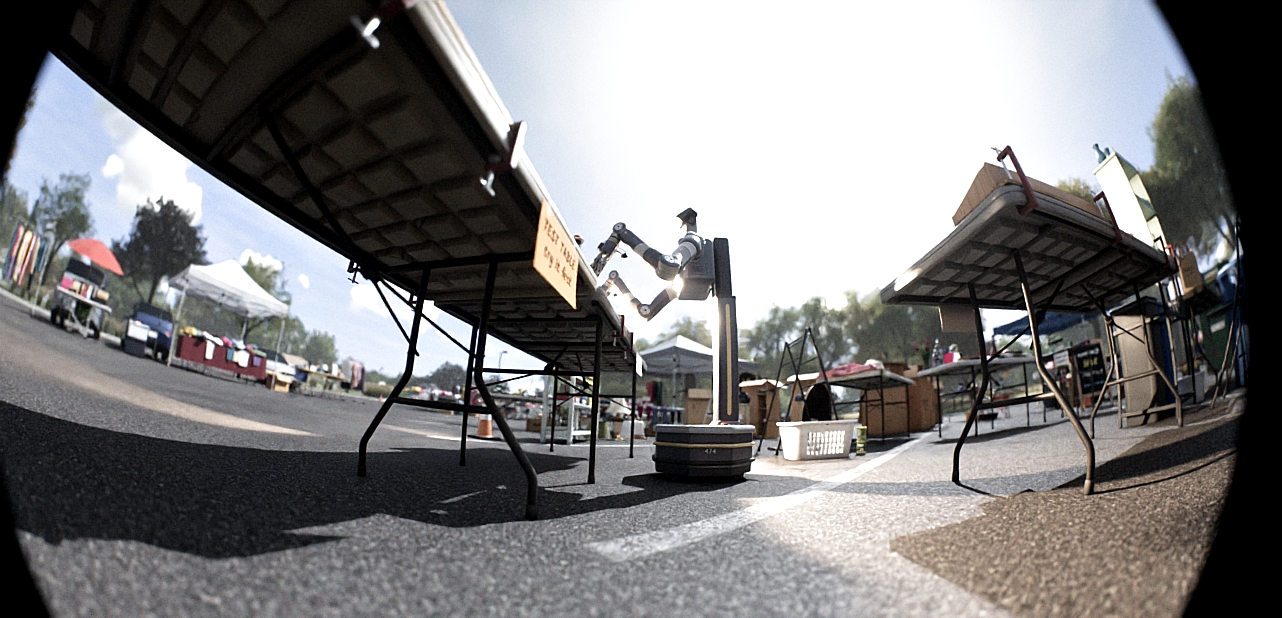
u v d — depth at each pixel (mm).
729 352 1718
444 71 376
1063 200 382
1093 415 650
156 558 112
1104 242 350
